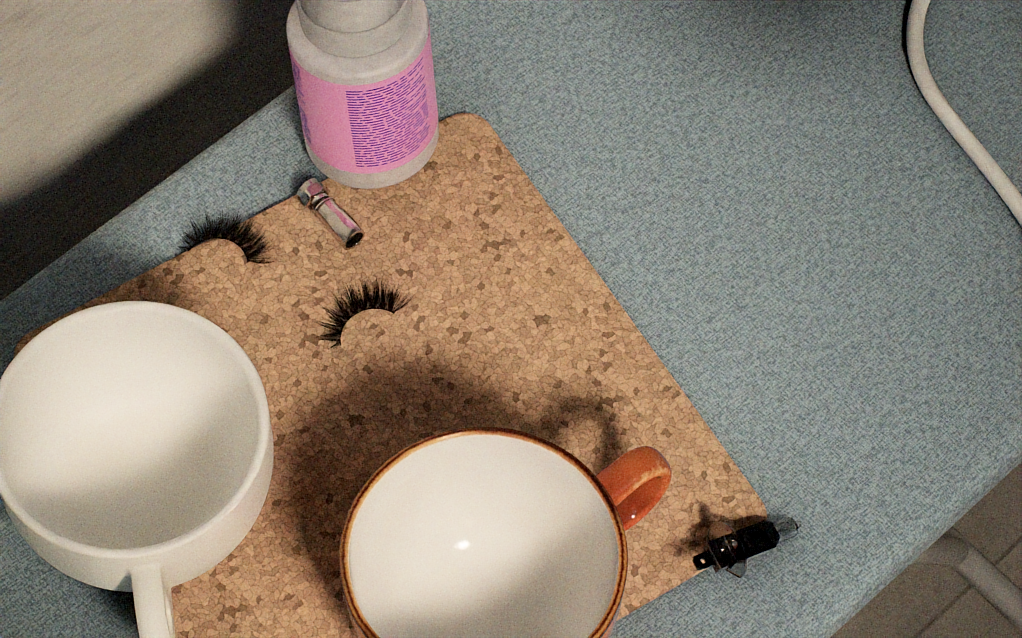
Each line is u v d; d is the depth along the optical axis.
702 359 1.042
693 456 1.018
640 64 1.111
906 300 1.056
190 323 0.966
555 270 1.058
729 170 1.086
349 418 1.024
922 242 1.070
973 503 1.028
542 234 1.066
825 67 1.112
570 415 1.026
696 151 1.090
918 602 1.934
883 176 1.085
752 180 1.083
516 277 1.056
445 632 0.971
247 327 1.043
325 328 1.044
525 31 1.119
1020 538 1.960
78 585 0.990
